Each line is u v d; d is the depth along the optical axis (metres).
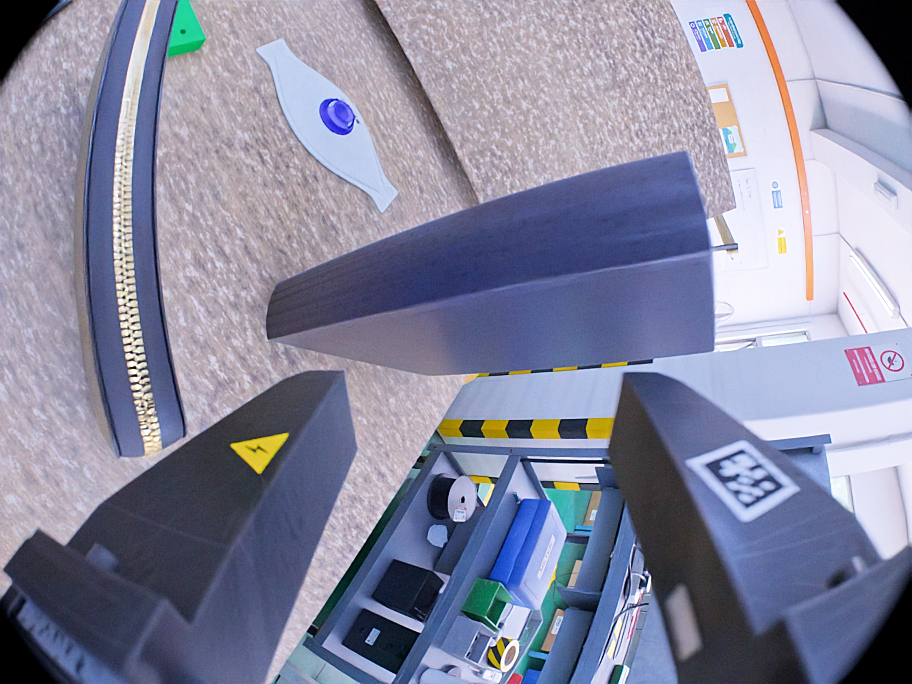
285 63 0.243
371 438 0.294
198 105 0.191
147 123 0.086
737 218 3.712
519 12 0.320
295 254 0.255
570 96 0.368
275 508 0.060
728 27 2.410
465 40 0.340
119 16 0.066
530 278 0.129
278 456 0.066
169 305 0.182
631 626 0.932
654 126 0.377
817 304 3.653
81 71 0.117
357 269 0.183
